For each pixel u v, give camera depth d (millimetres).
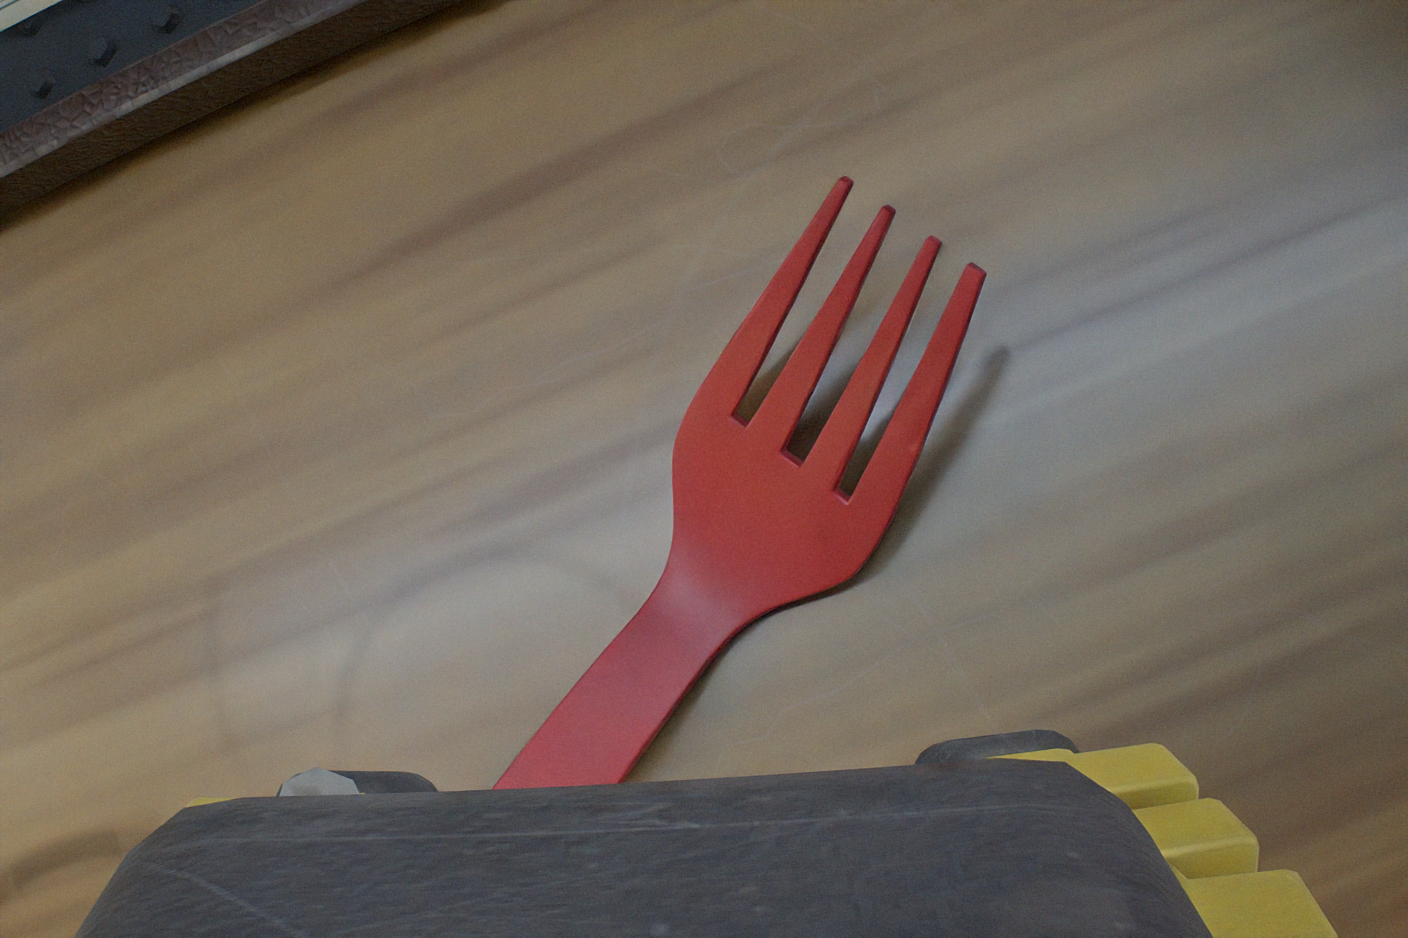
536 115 219
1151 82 198
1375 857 183
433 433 218
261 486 224
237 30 214
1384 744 184
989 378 201
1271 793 187
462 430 217
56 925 228
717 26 214
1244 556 191
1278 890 96
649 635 204
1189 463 194
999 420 200
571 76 218
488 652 214
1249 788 188
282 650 221
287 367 225
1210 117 196
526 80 220
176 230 232
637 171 215
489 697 213
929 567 200
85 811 228
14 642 233
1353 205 191
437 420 218
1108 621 194
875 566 202
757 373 208
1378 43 191
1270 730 188
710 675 206
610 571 211
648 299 213
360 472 221
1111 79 200
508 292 218
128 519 229
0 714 233
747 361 195
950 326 178
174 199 232
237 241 229
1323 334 191
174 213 232
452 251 220
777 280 188
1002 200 202
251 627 223
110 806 227
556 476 214
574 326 215
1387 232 189
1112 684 194
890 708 200
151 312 232
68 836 228
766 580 202
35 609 233
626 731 202
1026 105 202
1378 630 186
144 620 227
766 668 204
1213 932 92
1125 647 194
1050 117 201
